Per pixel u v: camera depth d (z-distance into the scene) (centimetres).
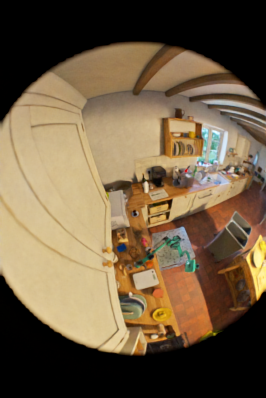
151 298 52.9
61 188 20.2
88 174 41.9
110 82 45.9
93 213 39.7
